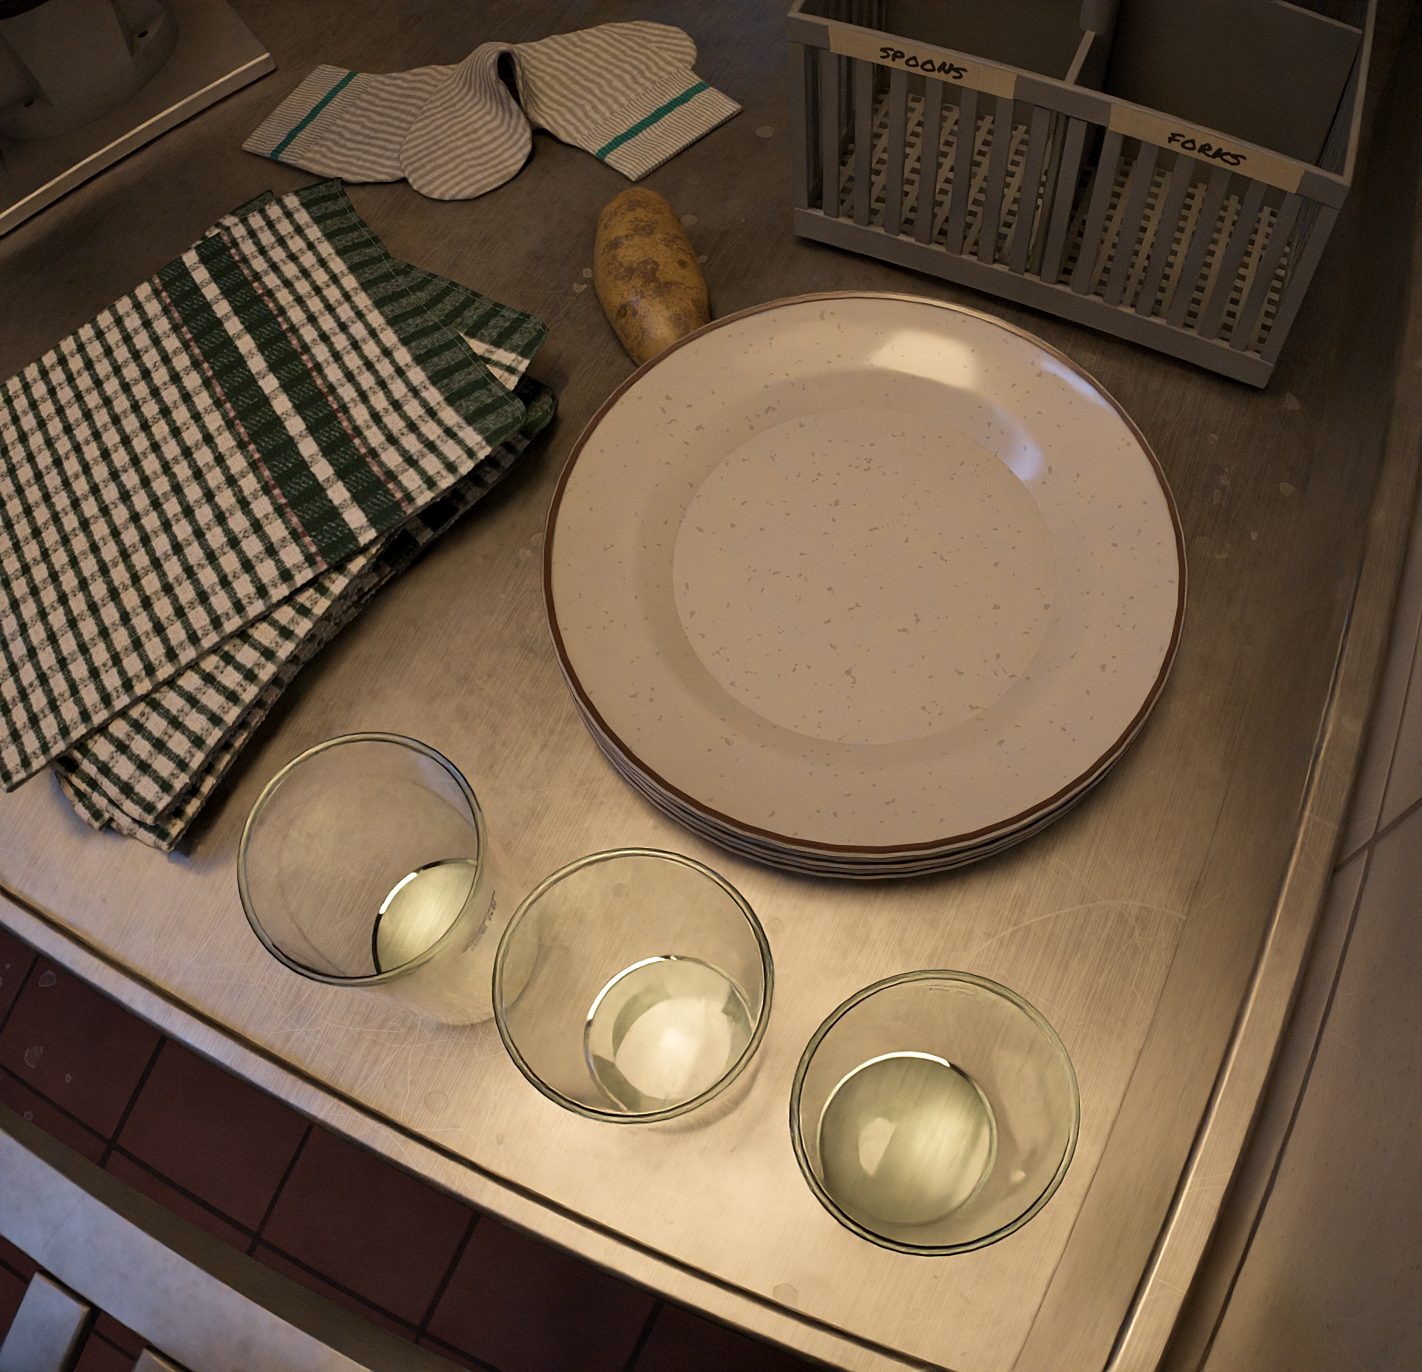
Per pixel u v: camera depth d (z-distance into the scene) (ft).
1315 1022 0.967
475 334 1.712
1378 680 1.135
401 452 1.621
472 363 1.673
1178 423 1.725
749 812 1.378
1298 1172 0.848
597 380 1.813
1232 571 1.625
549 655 1.639
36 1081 4.219
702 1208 1.351
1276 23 1.528
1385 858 0.952
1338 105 1.614
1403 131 1.606
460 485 1.703
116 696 1.520
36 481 1.667
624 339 1.761
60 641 1.559
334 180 1.845
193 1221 3.994
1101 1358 0.932
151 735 1.516
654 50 2.075
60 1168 1.032
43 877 1.556
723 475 1.617
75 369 1.744
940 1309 1.286
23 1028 4.305
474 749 1.593
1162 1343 0.912
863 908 1.480
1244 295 1.758
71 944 1.475
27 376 1.750
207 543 1.595
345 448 1.632
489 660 1.642
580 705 1.437
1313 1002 0.996
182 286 1.783
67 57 1.994
